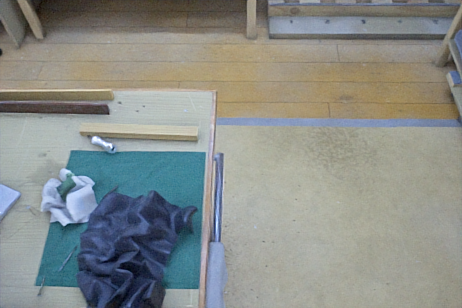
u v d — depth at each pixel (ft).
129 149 3.611
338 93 7.425
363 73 7.682
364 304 5.437
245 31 8.353
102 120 3.790
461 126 6.988
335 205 6.222
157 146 3.625
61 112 3.830
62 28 8.477
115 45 8.182
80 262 3.009
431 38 8.118
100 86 7.594
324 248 5.859
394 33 8.046
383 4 8.111
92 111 3.806
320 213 6.154
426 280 5.596
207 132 3.700
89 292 2.760
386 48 8.033
